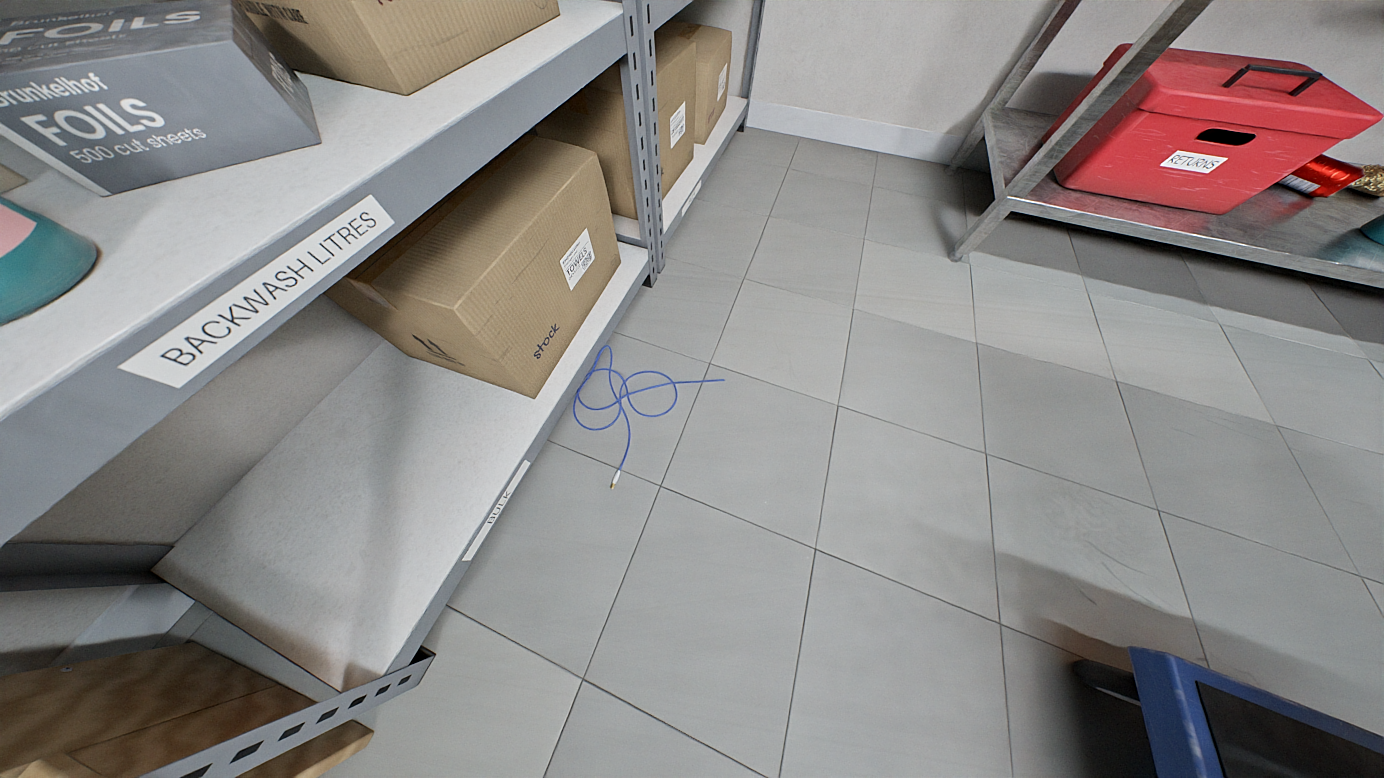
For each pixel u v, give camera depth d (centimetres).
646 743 46.2
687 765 45.1
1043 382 76.1
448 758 45.2
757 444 68.0
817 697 48.7
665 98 75.1
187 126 22.4
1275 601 55.3
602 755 45.5
